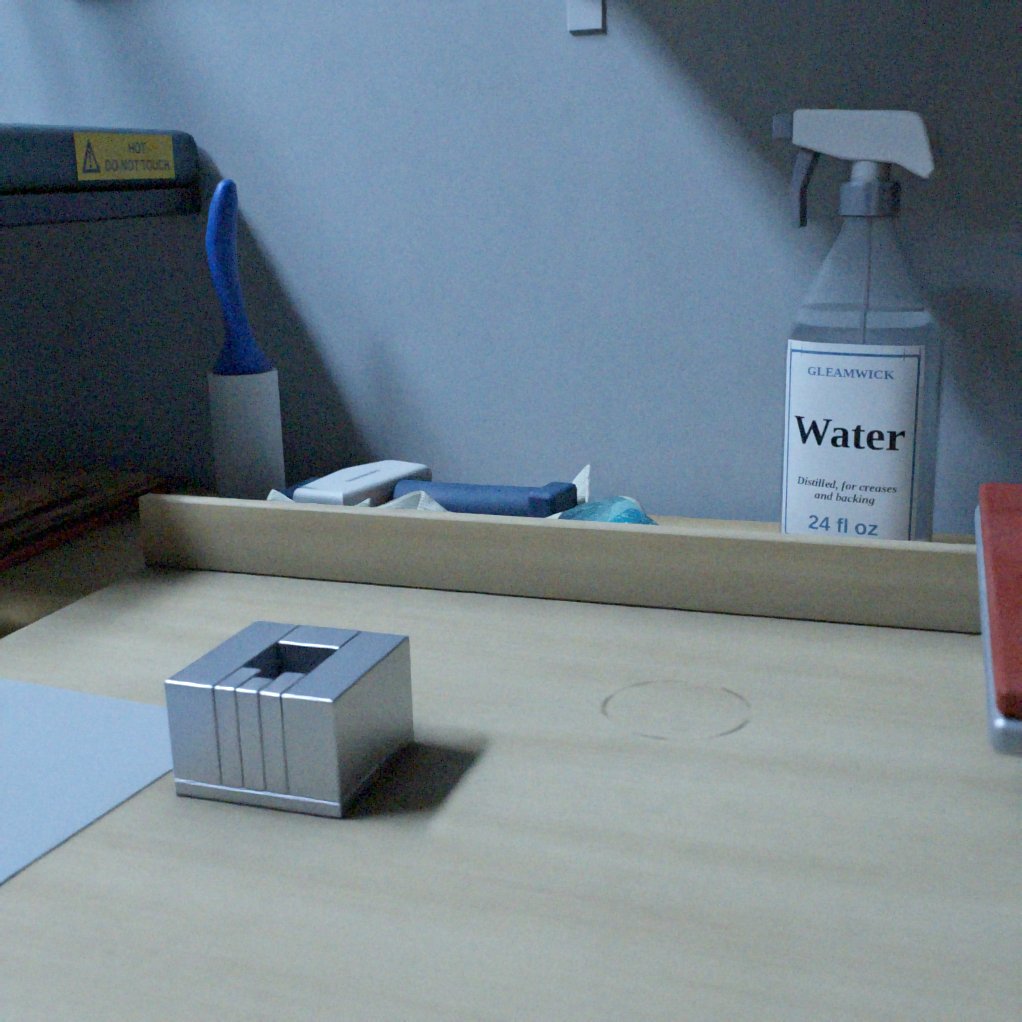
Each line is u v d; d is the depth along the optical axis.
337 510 0.708
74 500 0.901
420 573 0.700
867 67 0.815
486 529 0.681
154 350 1.035
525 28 0.877
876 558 0.620
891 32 0.805
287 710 0.447
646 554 0.656
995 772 0.475
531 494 0.828
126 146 0.876
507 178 0.908
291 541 0.721
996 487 0.570
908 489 0.745
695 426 0.910
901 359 0.726
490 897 0.401
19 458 1.105
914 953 0.366
